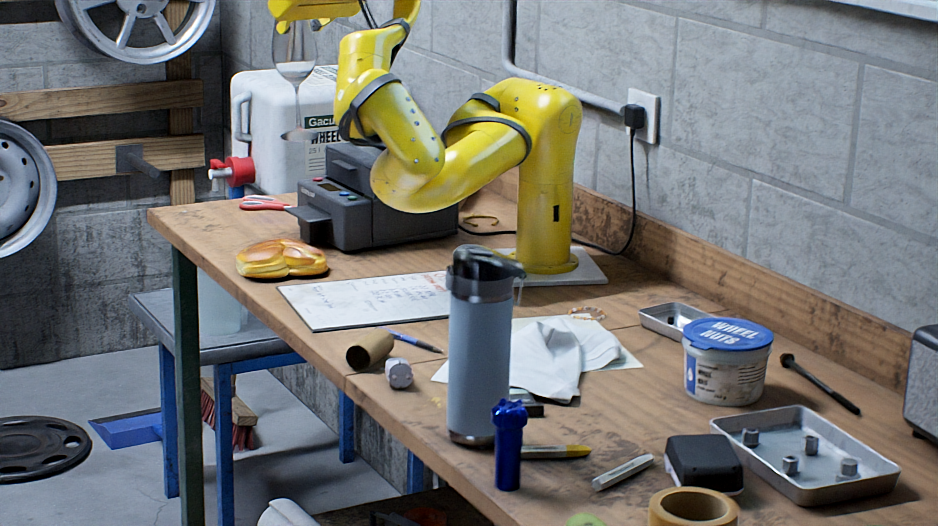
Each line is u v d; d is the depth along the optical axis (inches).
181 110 180.54
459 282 75.92
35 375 178.95
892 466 75.09
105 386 176.33
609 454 78.09
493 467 76.32
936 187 83.29
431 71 134.62
